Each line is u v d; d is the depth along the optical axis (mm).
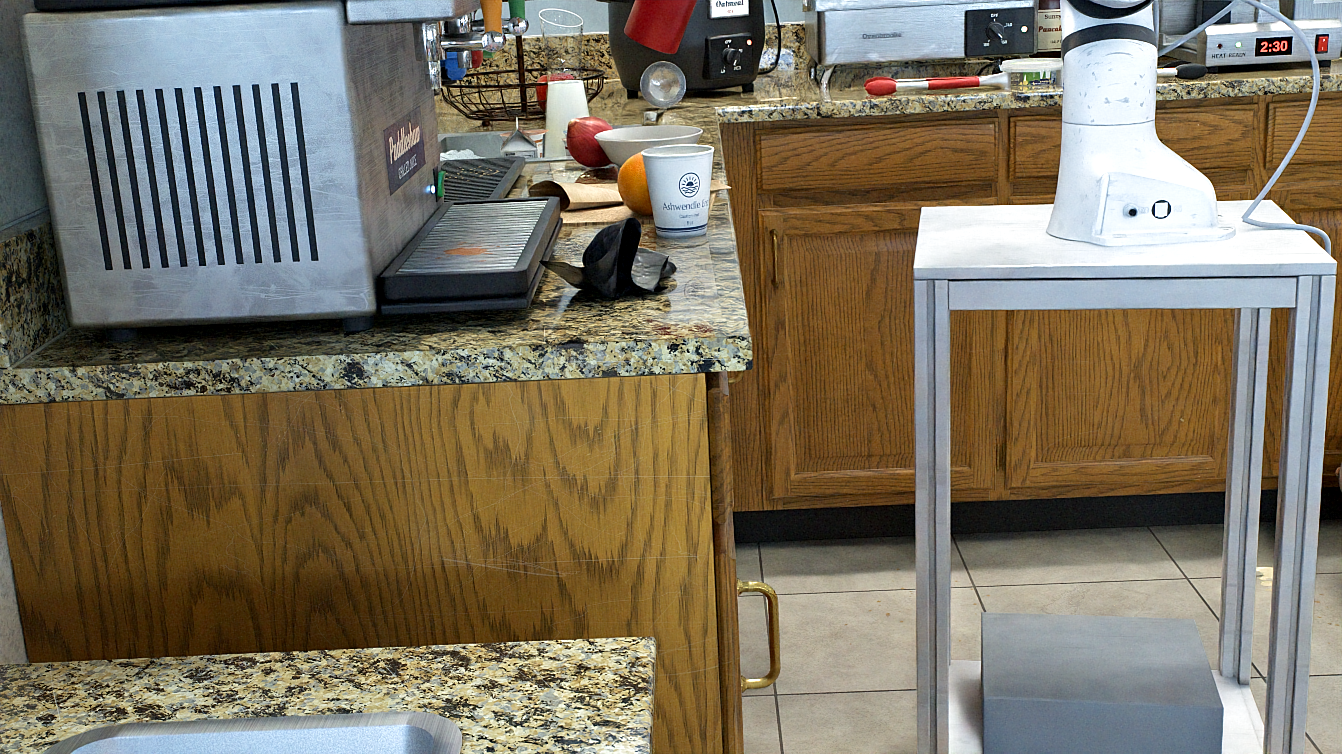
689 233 1703
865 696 2581
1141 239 1885
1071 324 3002
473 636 1372
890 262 2973
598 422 1315
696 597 1359
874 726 2485
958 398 3053
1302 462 1826
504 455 1324
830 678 2648
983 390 3040
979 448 3074
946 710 1990
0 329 1300
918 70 3332
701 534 1342
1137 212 1890
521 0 1561
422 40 1366
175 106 1296
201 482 1335
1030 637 2203
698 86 3029
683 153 1742
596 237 1466
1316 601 2842
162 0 1280
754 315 3025
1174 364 3021
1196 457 3079
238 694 1109
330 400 1313
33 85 1293
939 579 1941
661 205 1697
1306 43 1901
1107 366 3024
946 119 2908
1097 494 3118
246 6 1275
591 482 1330
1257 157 2927
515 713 1060
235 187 1314
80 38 1281
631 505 1336
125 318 1347
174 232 1325
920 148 2911
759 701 2583
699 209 1699
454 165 2191
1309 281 1760
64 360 1327
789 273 2987
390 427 1319
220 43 1281
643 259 1478
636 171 1782
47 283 1391
